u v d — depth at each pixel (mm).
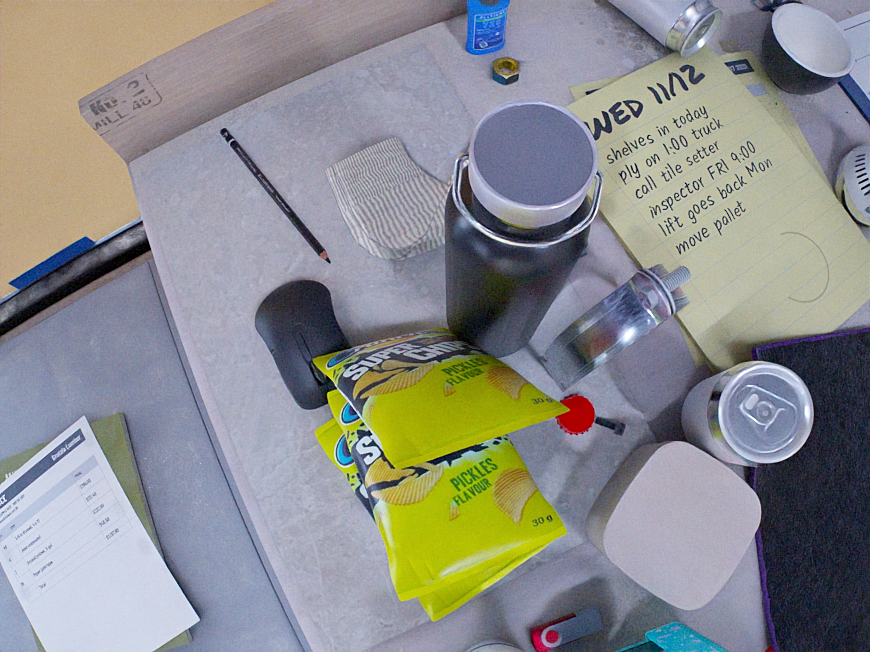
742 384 330
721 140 497
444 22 540
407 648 407
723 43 535
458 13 538
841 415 438
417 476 351
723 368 447
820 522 417
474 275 288
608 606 412
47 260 893
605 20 541
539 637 399
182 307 473
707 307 459
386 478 355
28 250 842
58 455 627
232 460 442
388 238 470
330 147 503
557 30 537
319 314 436
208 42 435
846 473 426
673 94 510
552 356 416
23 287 916
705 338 453
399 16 507
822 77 458
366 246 476
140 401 655
